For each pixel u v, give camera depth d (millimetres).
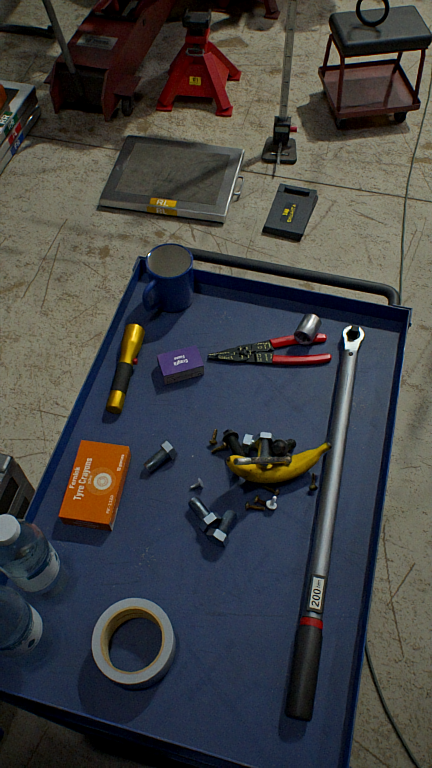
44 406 2050
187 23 2648
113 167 2591
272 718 809
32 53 3124
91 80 2690
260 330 1137
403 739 1531
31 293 2304
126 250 2411
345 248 2401
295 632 864
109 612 833
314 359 1089
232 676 836
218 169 2573
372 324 1141
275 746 793
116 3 3021
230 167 2579
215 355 1100
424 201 2530
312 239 2428
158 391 1072
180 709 816
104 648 824
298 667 812
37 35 3209
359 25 2521
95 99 2763
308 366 1094
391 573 1751
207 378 1084
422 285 2299
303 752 789
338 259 2372
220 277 1170
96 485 949
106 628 827
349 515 951
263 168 2649
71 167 2669
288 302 1170
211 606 884
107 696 825
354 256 2379
